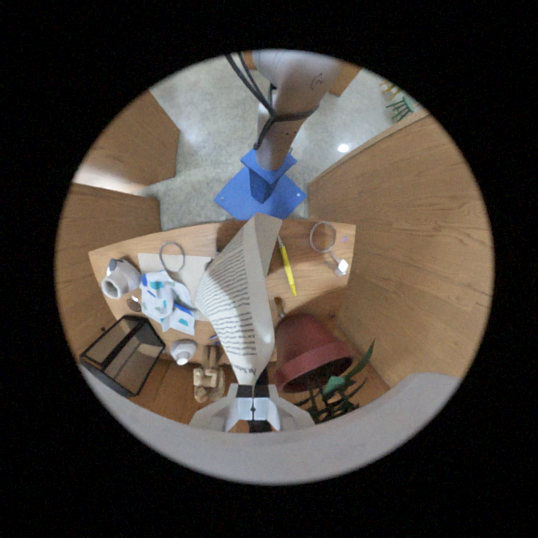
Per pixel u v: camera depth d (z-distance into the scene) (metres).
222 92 0.329
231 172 0.628
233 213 0.714
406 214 0.193
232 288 0.120
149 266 0.183
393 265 0.257
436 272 0.133
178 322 0.234
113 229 0.268
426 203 0.132
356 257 0.416
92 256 0.125
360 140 0.624
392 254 0.258
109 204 0.220
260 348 0.082
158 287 0.192
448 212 0.088
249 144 0.572
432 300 0.139
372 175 0.260
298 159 0.660
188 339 0.261
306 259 0.241
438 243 0.124
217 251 0.197
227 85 0.300
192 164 0.548
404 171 0.156
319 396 0.230
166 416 0.116
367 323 0.351
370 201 0.303
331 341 0.179
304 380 0.186
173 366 0.284
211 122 0.445
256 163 0.290
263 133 0.138
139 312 0.208
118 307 0.188
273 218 0.198
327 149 0.647
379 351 0.272
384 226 0.272
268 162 0.256
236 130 0.512
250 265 0.119
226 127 0.487
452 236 0.090
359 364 0.133
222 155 0.570
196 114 0.382
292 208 0.766
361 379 0.248
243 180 0.652
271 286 0.247
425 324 0.146
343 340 0.431
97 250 0.128
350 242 0.247
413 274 0.194
